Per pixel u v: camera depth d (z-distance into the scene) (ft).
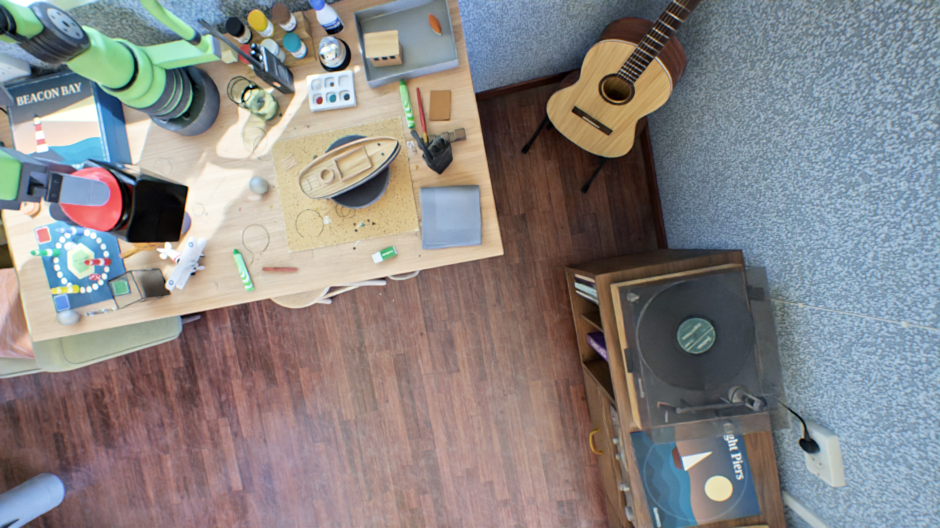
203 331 5.617
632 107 3.433
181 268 2.739
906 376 2.122
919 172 1.883
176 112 2.557
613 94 3.802
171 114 2.551
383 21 2.618
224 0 2.522
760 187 2.948
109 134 2.731
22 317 4.002
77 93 2.697
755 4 2.688
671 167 4.221
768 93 2.715
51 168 1.607
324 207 2.740
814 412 2.821
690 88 3.609
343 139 2.613
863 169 2.149
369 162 2.437
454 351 5.216
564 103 3.950
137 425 5.832
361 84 2.668
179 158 2.853
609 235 4.901
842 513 2.734
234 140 2.796
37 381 5.985
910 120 1.881
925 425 2.070
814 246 2.562
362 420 5.422
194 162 2.841
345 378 5.414
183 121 2.665
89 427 5.928
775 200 2.827
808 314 2.714
